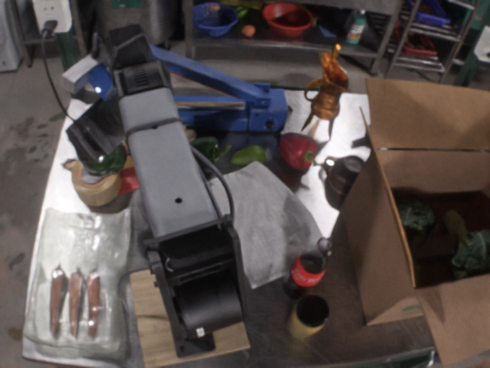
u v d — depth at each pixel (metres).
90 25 2.555
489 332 0.499
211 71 0.874
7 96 2.116
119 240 0.771
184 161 0.379
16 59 2.192
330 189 0.922
